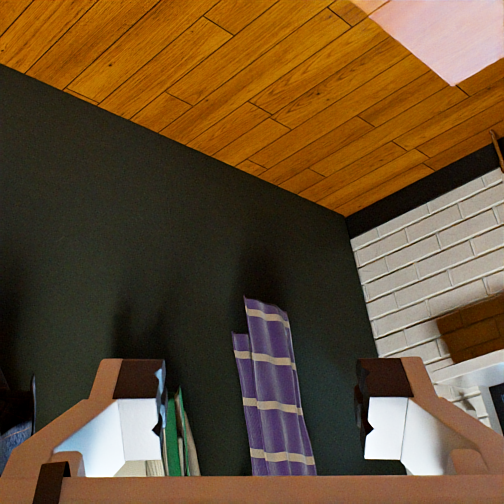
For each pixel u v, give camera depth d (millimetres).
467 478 113
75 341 1538
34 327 1473
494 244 2333
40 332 1479
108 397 145
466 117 2246
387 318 2554
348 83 1995
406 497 108
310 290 2347
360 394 161
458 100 2152
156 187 1967
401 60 1935
